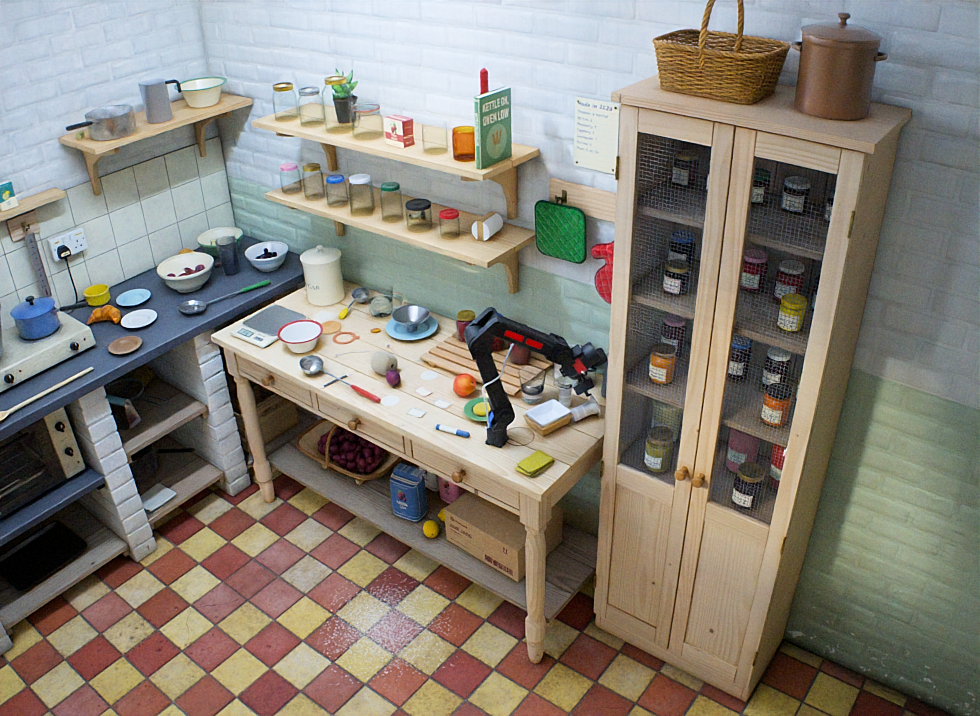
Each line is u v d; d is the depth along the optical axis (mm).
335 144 2692
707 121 1846
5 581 2930
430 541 3040
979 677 2425
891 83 1879
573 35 2333
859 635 2646
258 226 3669
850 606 2619
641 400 2577
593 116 2409
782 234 1936
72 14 2843
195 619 2942
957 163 1866
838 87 1733
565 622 2953
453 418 2619
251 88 3288
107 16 2956
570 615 2980
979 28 1708
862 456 2363
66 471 2874
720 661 2593
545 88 2472
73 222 3102
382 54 2792
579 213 2532
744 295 2211
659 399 2321
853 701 2622
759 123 1762
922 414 2195
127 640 2844
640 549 2596
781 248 1905
